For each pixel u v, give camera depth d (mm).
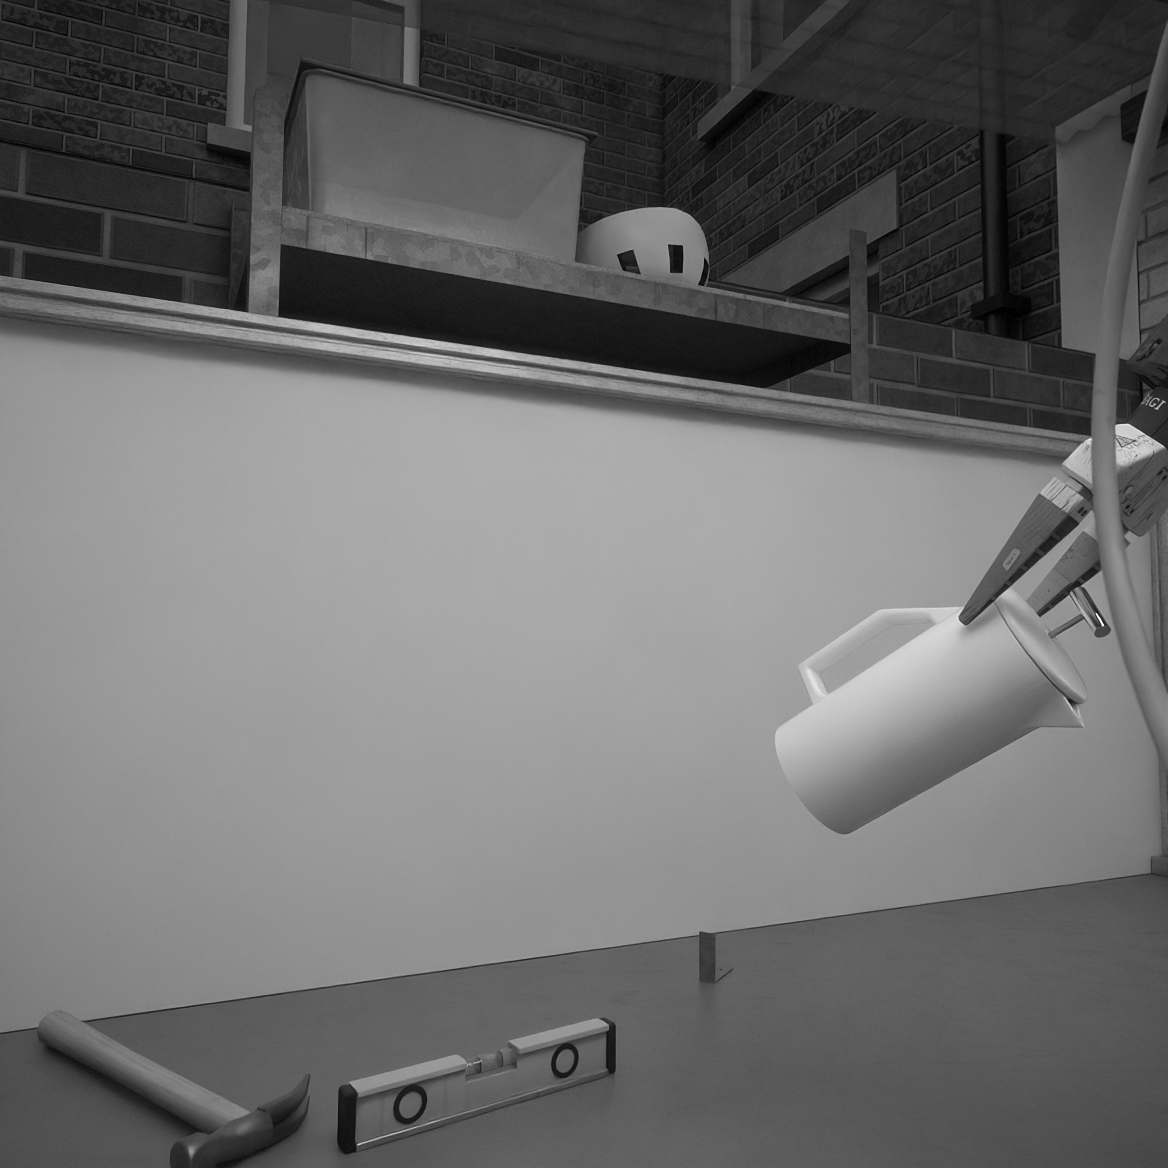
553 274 1332
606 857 1121
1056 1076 786
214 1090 750
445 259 1267
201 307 943
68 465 912
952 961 1076
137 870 914
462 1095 709
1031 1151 667
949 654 615
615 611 1148
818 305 1984
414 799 1030
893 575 1334
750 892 1202
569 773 1108
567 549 1126
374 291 1443
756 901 1204
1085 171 2556
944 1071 793
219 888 943
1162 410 578
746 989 981
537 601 1106
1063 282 2604
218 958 939
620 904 1125
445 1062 709
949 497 1389
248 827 958
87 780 901
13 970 867
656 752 1158
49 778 888
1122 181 2457
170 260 1467
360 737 1010
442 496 1066
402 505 1046
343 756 1002
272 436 993
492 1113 715
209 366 971
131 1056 753
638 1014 912
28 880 876
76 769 898
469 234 1677
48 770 888
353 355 1005
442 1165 643
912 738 625
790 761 674
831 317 1532
